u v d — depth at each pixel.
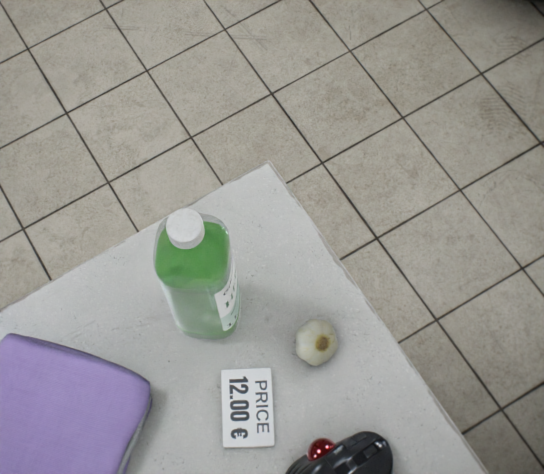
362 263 1.975
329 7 2.248
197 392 1.077
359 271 1.968
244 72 2.192
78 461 1.019
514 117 2.086
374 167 2.064
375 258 1.977
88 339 1.113
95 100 2.195
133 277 1.141
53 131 2.170
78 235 2.056
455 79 2.138
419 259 1.968
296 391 1.068
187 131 2.140
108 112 2.178
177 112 2.163
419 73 2.152
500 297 1.920
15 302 1.140
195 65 2.212
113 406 1.038
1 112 2.203
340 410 1.055
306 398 1.063
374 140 2.091
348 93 2.146
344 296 1.109
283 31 2.230
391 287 1.948
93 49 2.254
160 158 2.118
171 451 1.052
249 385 1.069
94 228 2.060
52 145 2.155
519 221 1.985
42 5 2.321
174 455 1.049
